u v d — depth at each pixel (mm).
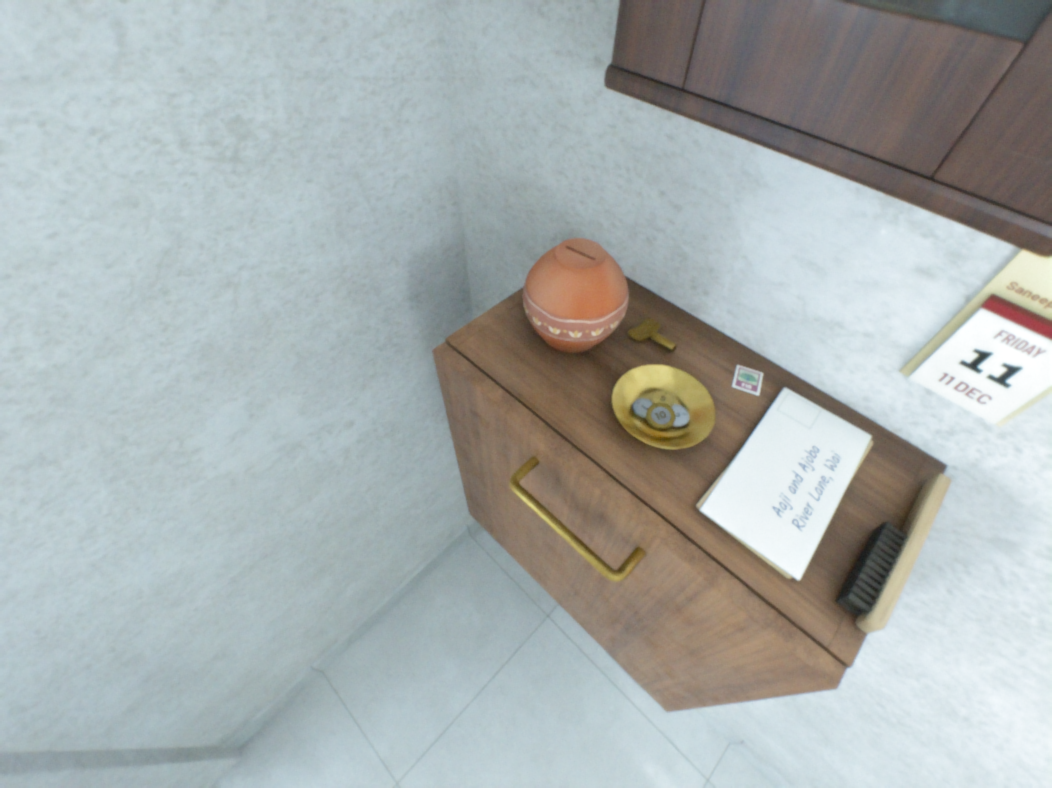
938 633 526
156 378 532
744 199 402
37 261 396
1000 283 306
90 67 352
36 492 505
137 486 594
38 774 705
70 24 331
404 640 1434
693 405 436
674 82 273
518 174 587
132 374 510
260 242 530
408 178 624
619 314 432
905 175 224
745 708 1081
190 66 396
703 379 463
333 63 476
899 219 330
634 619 523
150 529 647
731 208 415
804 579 348
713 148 396
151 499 621
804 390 456
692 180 426
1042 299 294
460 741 1283
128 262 447
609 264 417
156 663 822
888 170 227
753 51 236
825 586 344
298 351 658
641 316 516
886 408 419
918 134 209
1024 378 319
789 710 920
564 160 521
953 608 491
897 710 665
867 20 198
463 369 470
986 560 431
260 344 607
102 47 351
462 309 875
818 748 926
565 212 567
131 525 621
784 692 363
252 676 1107
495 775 1238
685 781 1232
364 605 1347
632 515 379
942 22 184
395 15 492
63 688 695
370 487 1003
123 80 370
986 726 554
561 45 440
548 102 490
